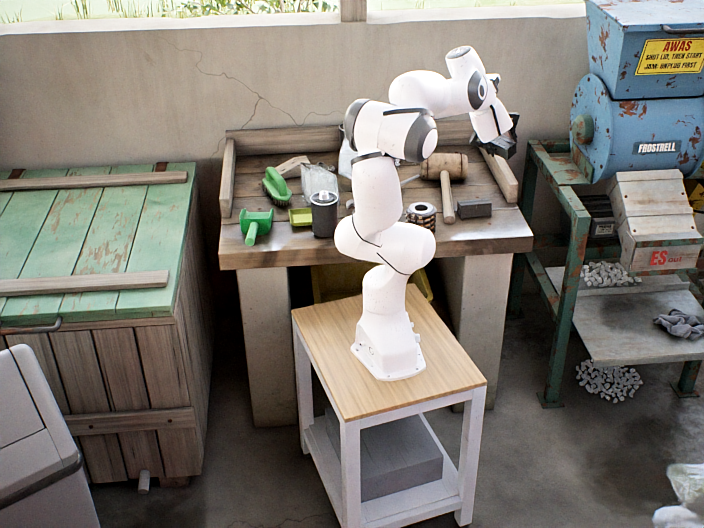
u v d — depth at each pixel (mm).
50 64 2595
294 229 2338
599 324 2565
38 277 2123
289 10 5864
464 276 2424
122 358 2144
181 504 2420
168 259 2228
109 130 2743
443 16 2683
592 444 2624
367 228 1847
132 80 2654
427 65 2734
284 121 2793
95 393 2203
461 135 2806
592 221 2807
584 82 2542
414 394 1977
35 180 2600
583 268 2840
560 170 2601
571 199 2448
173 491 2463
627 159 2422
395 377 2017
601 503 2419
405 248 1895
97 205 2498
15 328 2053
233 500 2433
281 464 2555
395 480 2236
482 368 2643
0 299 2068
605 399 2805
